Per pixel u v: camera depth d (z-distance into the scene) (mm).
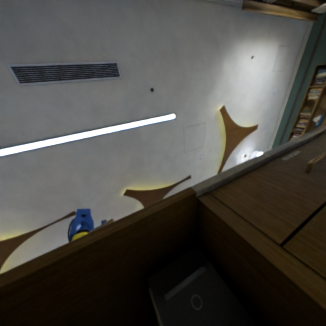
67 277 265
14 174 1824
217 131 3348
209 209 323
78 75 1712
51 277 247
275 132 4668
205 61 2438
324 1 2605
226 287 322
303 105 3767
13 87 1502
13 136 1665
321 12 2668
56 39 1504
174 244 412
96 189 2473
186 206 357
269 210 296
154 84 2190
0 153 1651
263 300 257
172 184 3378
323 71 3205
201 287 328
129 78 1990
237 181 399
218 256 360
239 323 271
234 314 283
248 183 385
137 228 302
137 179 2812
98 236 269
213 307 296
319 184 347
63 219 2320
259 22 2628
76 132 1959
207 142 3343
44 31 1442
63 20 1471
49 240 2455
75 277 275
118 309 415
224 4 2186
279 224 265
